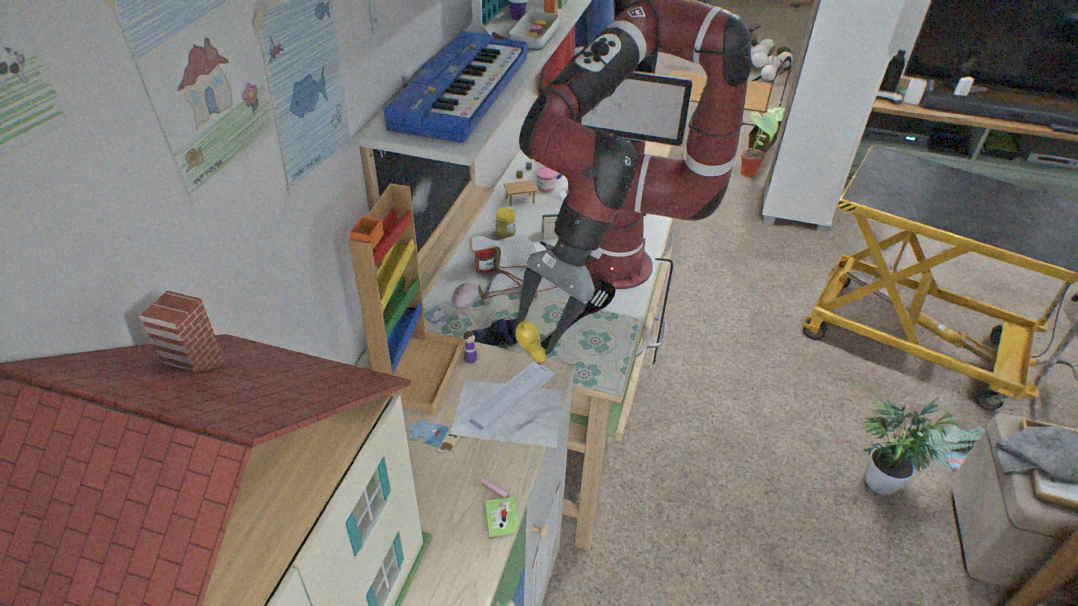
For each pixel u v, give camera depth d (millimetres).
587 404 1688
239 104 1020
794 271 3106
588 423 1712
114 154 829
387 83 1444
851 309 2926
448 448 1364
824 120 2996
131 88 833
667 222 2102
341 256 1408
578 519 1986
